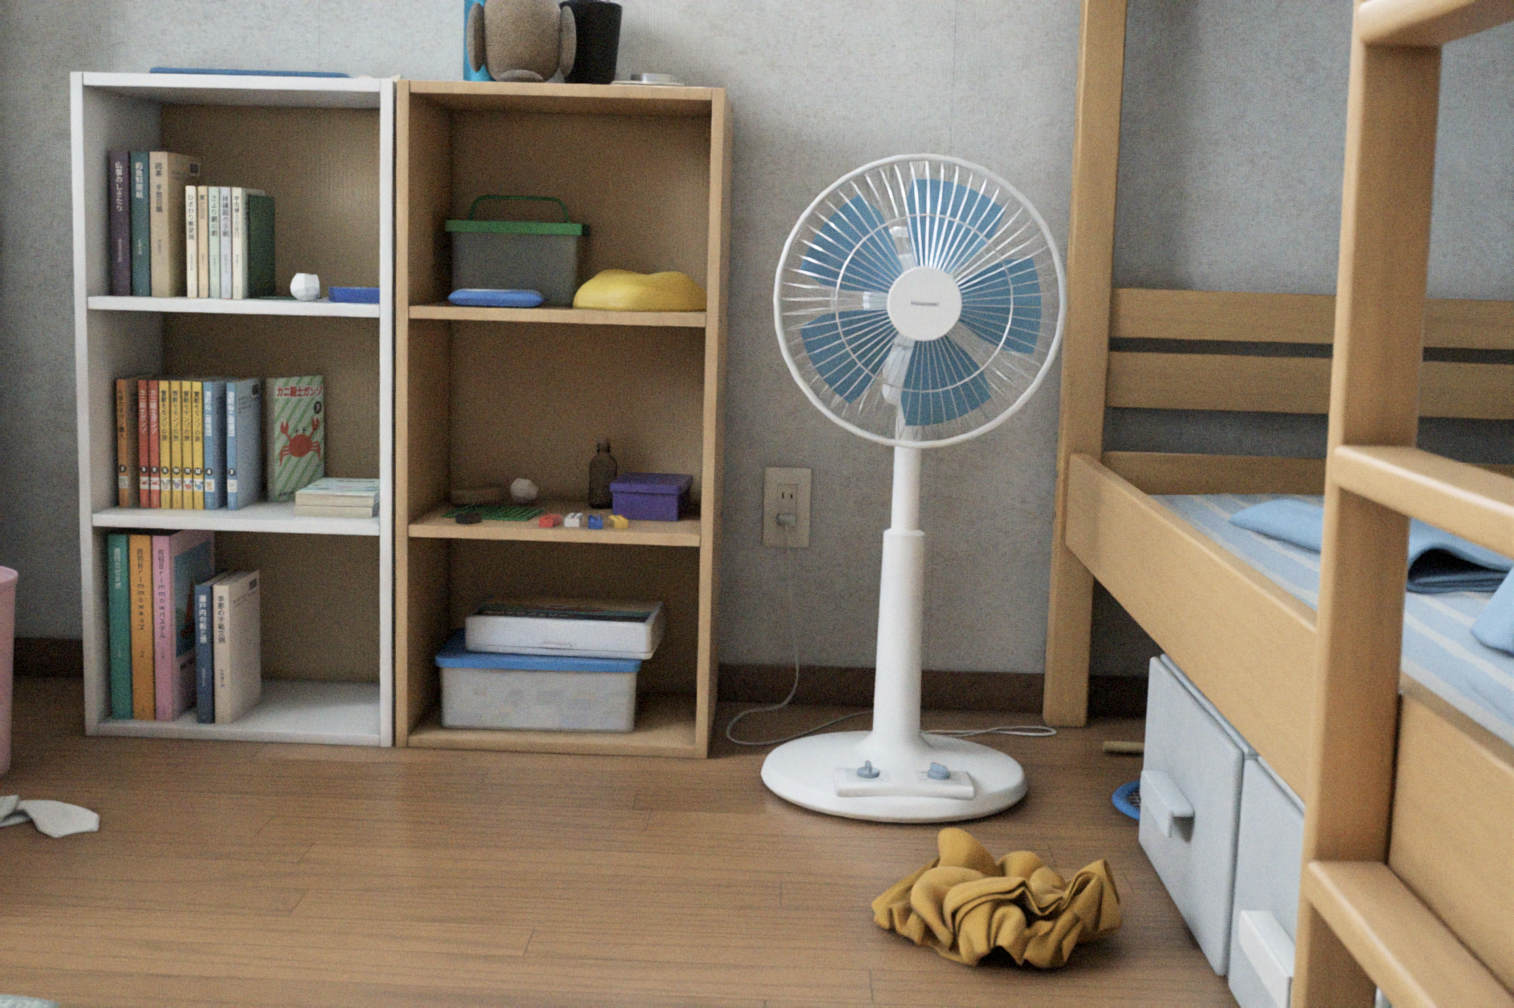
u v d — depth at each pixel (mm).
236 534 2582
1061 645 2516
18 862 1856
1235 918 1599
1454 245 2506
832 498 2580
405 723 2324
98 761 2224
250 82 2214
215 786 2139
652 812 2093
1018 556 2585
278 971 1601
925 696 2611
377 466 2562
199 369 2549
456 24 2498
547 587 2581
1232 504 2251
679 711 2498
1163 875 1883
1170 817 1749
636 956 1662
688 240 2505
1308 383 2467
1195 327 2460
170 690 2356
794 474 2570
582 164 2494
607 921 1747
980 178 2510
